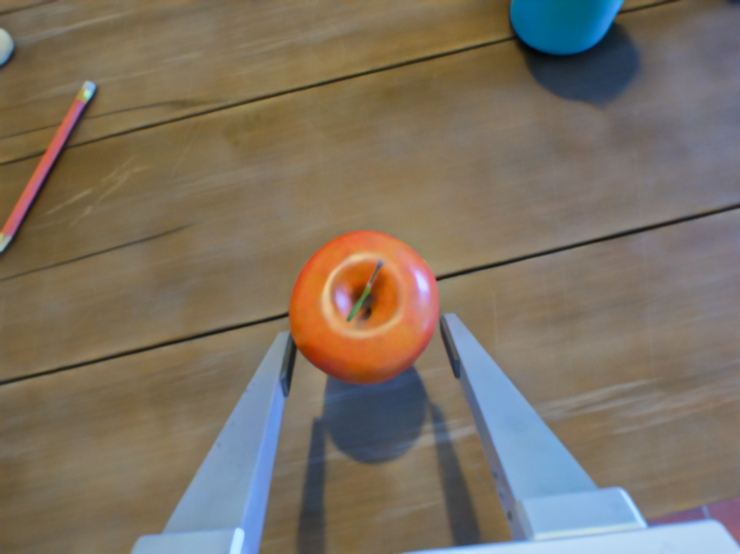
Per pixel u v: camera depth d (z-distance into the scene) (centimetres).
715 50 34.5
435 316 18.2
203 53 37.9
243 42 37.9
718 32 34.9
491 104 34.6
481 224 32.1
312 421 29.3
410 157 33.9
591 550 8.6
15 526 28.8
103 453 29.7
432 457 28.2
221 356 30.9
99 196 34.9
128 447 29.7
